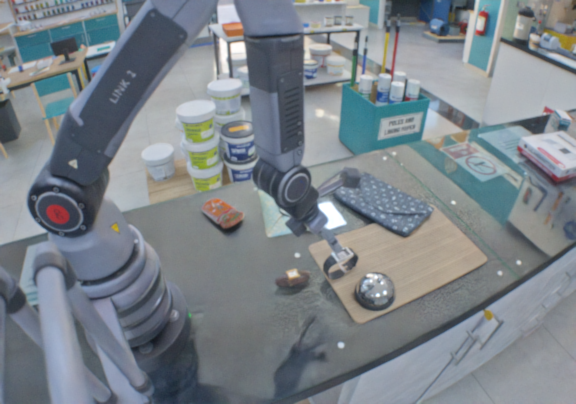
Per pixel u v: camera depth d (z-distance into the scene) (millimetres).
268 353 620
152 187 2450
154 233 860
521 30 2713
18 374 541
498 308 875
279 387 568
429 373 989
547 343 1589
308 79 3994
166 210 928
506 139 1256
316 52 4210
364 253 794
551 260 780
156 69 322
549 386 1401
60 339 144
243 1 300
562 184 1030
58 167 362
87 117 334
